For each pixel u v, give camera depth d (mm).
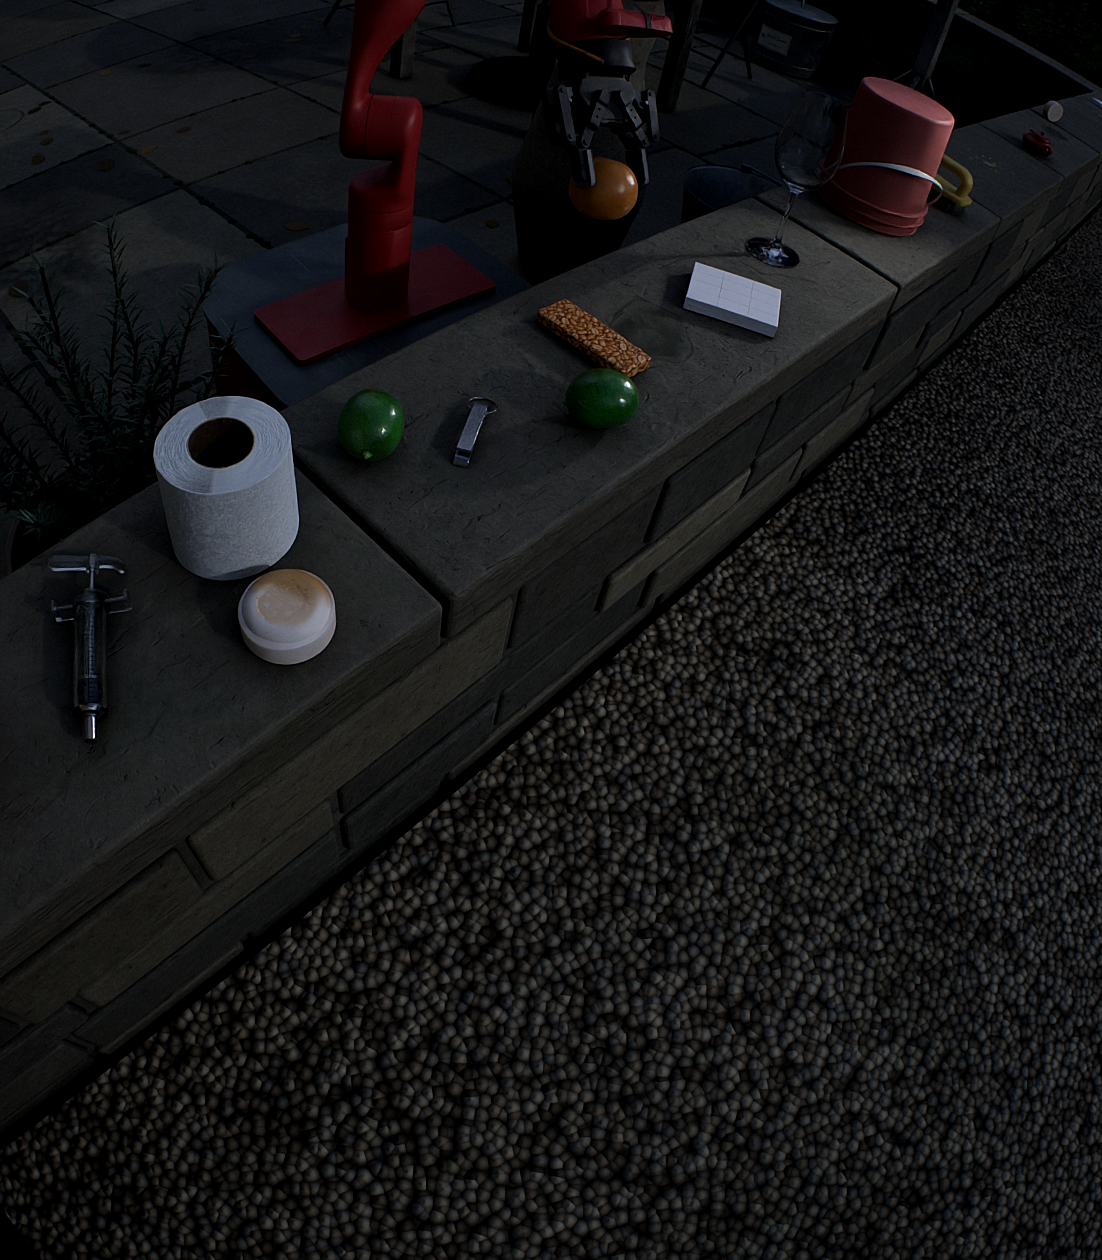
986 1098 876
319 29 2811
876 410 1600
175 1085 788
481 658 862
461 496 712
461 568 670
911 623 1311
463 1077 850
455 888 979
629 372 819
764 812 1089
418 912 955
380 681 648
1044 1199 788
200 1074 801
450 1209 758
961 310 1728
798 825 1083
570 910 982
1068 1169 813
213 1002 852
